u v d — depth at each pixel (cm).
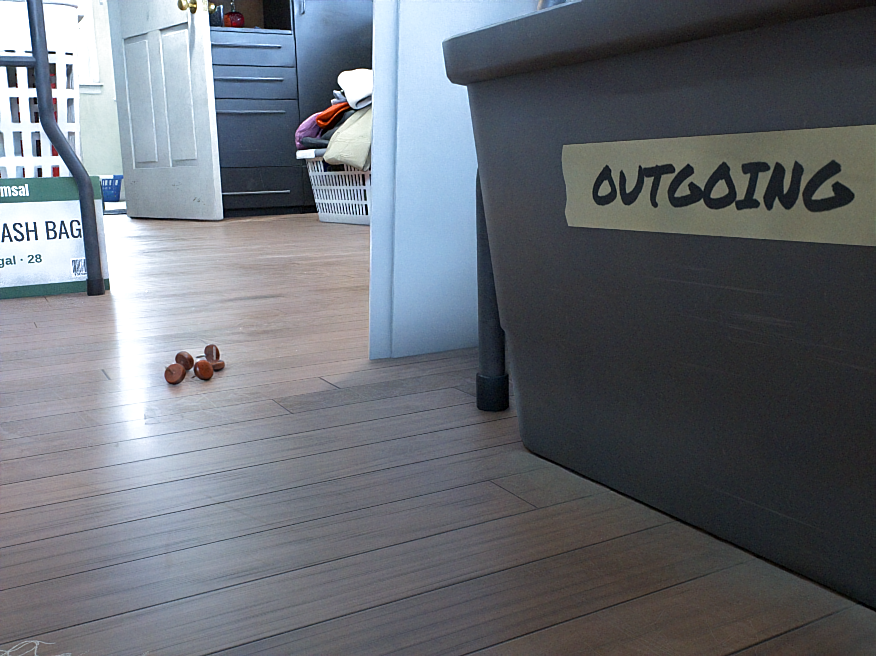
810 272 37.7
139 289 159.6
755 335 41.1
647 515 50.2
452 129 90.1
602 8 43.7
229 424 71.2
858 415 37.0
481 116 57.7
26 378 90.0
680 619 38.8
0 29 158.0
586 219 50.2
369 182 321.3
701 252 43.0
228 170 417.0
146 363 95.6
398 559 45.6
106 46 808.5
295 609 40.6
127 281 172.5
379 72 85.2
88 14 796.3
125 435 69.0
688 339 45.0
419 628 38.6
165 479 58.7
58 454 64.7
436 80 87.7
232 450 64.4
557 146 51.3
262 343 105.1
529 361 59.2
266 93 420.2
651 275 46.5
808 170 36.7
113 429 70.7
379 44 84.3
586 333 52.5
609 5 43.3
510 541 47.4
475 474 57.9
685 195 43.1
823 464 39.5
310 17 424.9
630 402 50.6
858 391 36.8
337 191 348.5
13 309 139.0
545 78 50.9
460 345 98.3
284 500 54.3
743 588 41.4
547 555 45.5
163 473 59.9
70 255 155.8
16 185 149.7
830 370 37.8
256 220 390.7
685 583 42.1
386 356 94.7
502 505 52.5
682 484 48.1
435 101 88.3
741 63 38.6
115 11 417.0
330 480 57.6
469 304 97.3
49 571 45.3
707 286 43.1
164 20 388.0
